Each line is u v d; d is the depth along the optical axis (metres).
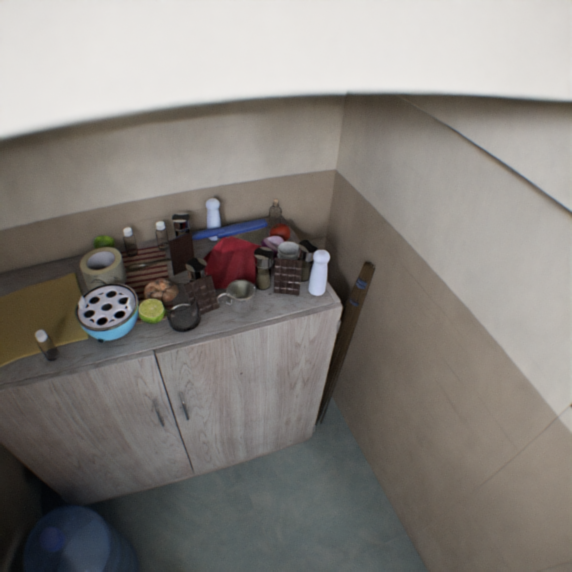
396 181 1.048
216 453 1.405
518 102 0.496
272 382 1.208
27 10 0.054
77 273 1.109
